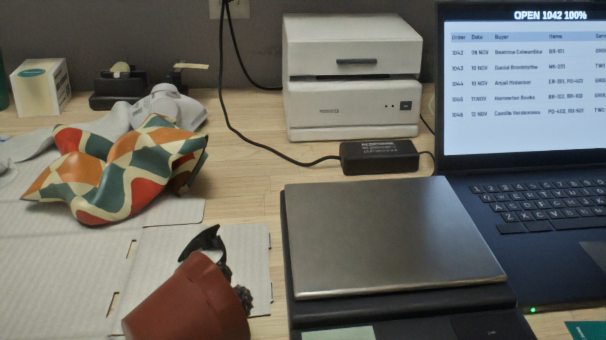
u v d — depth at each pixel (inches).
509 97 26.09
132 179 22.43
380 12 36.83
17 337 16.45
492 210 23.20
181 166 23.84
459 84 25.63
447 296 16.97
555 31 26.26
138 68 35.60
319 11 36.12
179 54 35.69
